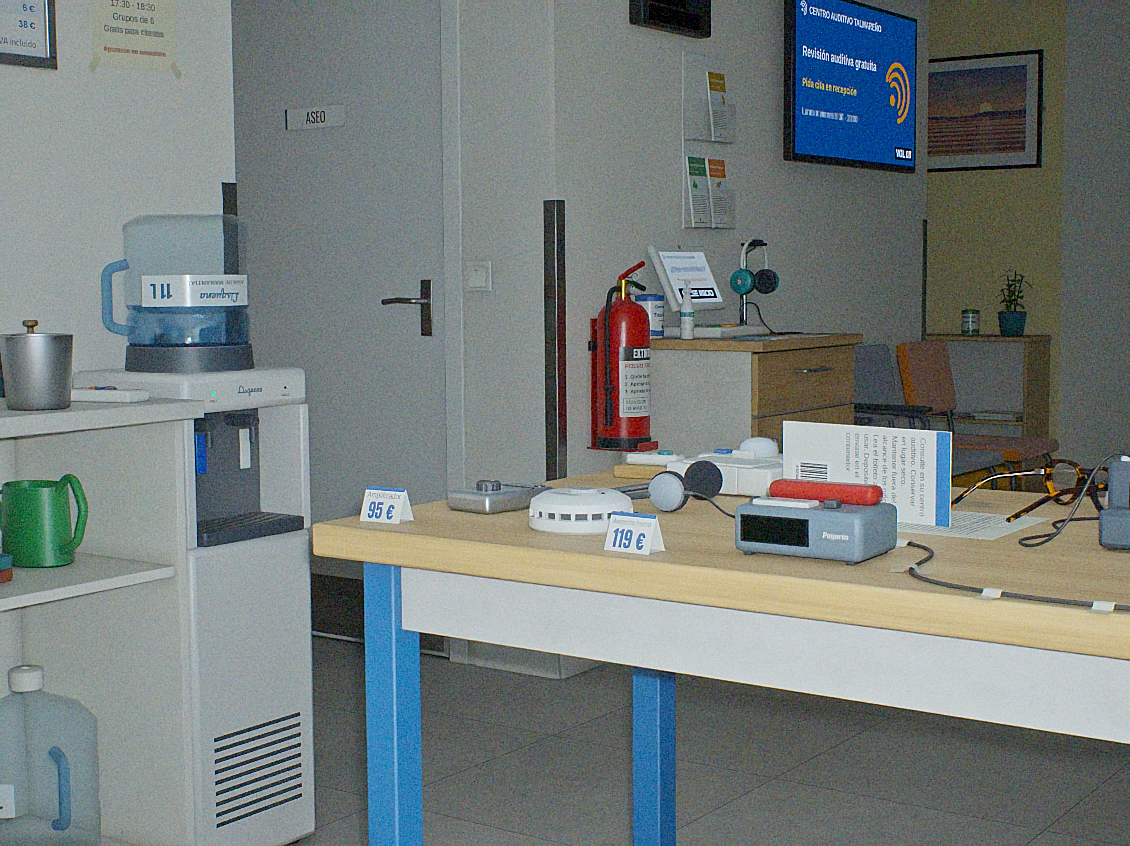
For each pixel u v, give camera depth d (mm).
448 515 1819
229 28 3432
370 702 1791
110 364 3221
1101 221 7468
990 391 7810
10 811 2711
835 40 5490
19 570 2753
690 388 4527
